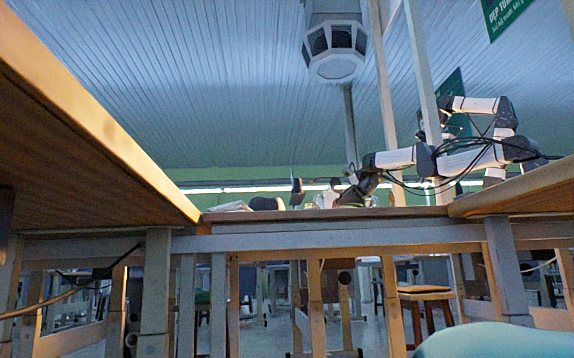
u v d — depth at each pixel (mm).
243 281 4473
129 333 2617
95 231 910
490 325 361
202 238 966
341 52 4723
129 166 445
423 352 380
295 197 2433
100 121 362
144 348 814
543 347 277
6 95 265
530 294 7497
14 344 3890
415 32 1400
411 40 1422
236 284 1535
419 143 1193
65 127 323
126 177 484
